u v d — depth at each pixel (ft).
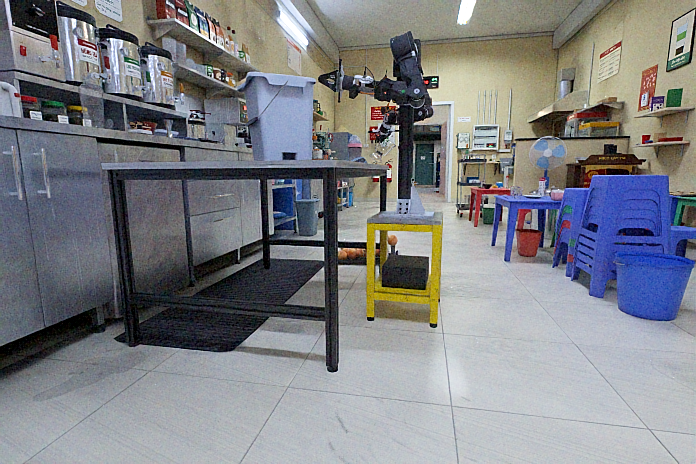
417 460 2.895
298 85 4.835
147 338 5.016
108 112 7.003
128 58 7.076
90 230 4.899
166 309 6.079
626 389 3.815
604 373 4.118
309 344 4.855
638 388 3.831
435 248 5.150
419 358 4.472
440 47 25.057
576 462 2.863
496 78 24.669
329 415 3.438
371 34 23.830
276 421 3.361
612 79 16.725
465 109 25.365
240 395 3.753
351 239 12.393
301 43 19.721
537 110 24.480
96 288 5.014
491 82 24.769
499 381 3.974
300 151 5.098
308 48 20.902
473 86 25.031
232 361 4.432
